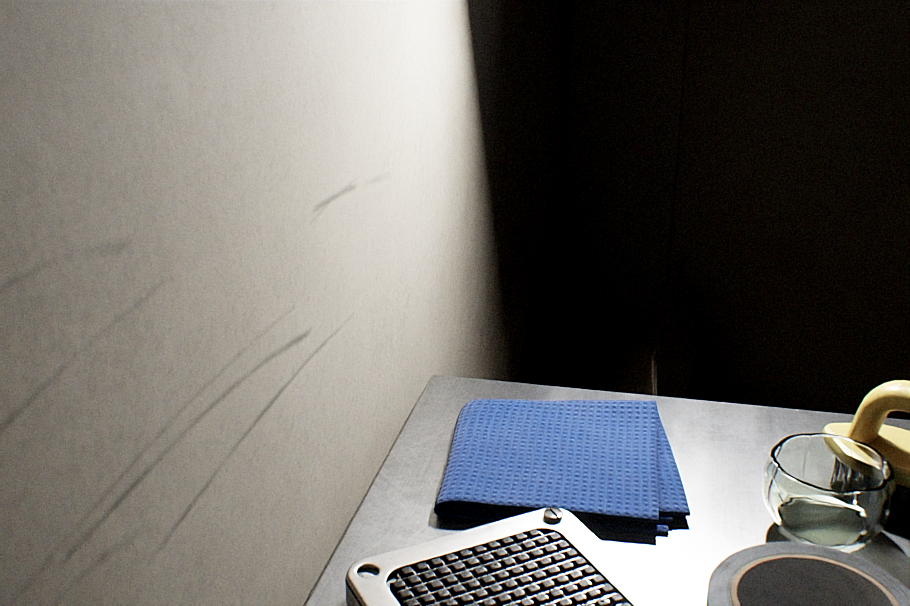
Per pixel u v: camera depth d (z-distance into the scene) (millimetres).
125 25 394
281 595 612
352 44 659
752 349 1948
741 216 1862
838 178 1805
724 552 664
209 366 491
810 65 1747
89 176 378
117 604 423
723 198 1856
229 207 498
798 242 1858
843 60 1734
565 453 754
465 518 694
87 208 379
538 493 704
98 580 407
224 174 490
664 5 1758
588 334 2002
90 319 387
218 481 511
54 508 373
